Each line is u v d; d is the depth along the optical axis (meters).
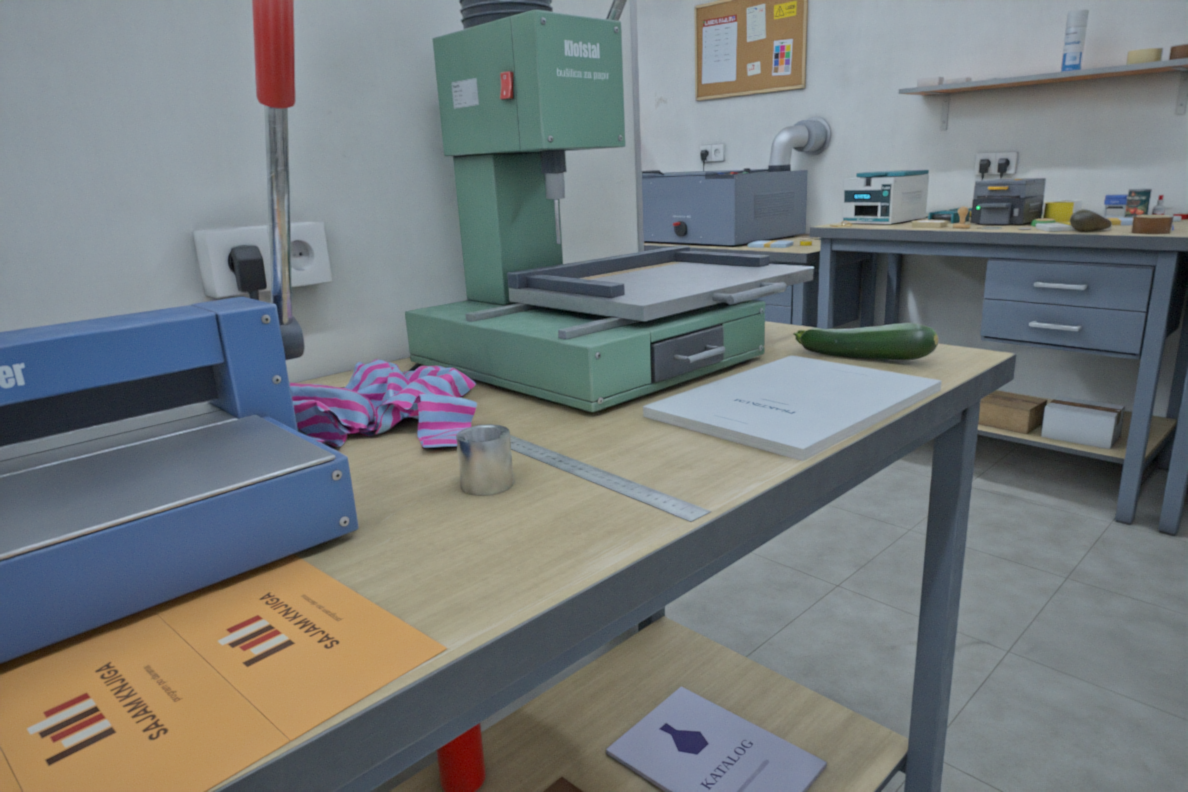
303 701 0.417
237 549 0.536
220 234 0.937
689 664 1.511
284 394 0.702
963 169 3.121
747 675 1.471
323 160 1.058
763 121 3.727
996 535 2.371
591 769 1.259
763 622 1.980
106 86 0.871
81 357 0.590
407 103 1.130
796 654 1.847
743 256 1.194
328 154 1.062
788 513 0.692
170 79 0.914
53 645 0.480
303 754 0.388
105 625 0.499
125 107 0.887
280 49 0.591
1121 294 2.265
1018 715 1.615
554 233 1.162
